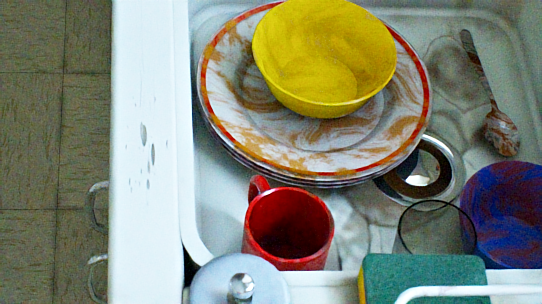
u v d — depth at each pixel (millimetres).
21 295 1929
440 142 1260
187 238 936
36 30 2273
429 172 1232
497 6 1370
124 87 1020
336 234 1179
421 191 1220
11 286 1938
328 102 1170
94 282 1956
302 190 1089
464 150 1258
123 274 910
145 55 1044
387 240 1181
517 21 1358
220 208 1185
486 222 1196
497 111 1276
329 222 1075
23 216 2020
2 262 1963
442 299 888
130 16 1070
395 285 891
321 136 1224
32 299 1927
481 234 1187
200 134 1239
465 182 1233
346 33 1272
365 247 1173
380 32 1243
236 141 1187
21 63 2221
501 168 1175
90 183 2073
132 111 1006
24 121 2141
